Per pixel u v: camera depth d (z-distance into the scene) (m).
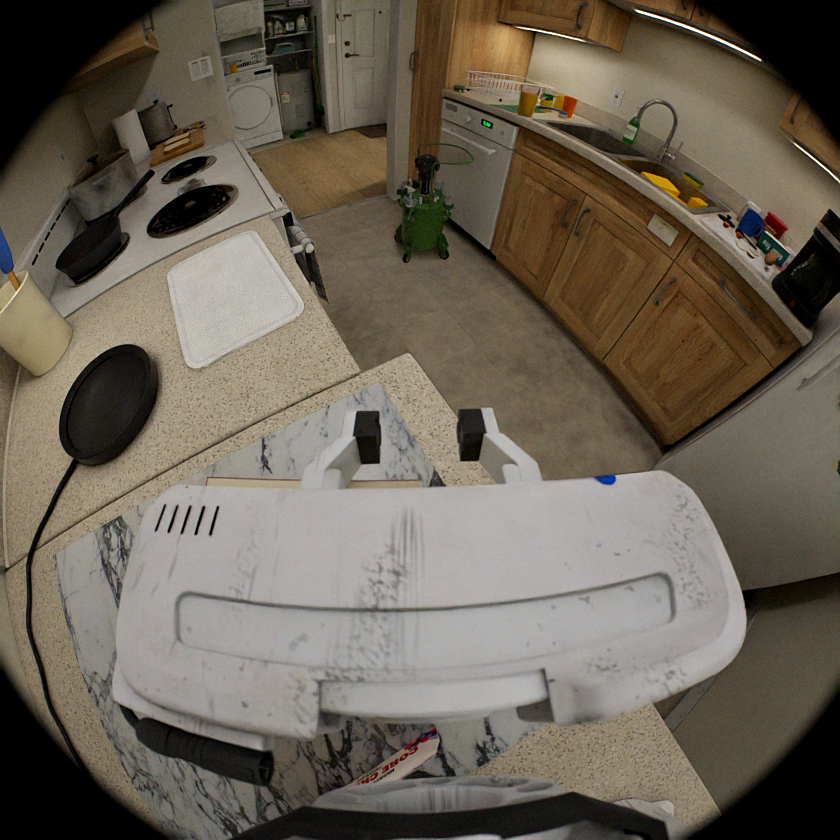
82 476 0.294
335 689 0.057
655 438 1.441
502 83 1.346
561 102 1.251
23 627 0.182
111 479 0.299
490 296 1.783
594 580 0.080
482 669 0.065
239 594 0.075
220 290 0.443
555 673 0.062
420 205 1.576
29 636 0.176
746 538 0.928
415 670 0.065
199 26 0.657
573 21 0.762
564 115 1.194
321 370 0.389
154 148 0.897
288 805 0.167
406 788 0.066
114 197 0.571
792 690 0.464
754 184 0.811
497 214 1.605
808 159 0.528
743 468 0.883
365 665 0.067
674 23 0.533
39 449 0.298
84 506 0.278
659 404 1.296
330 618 0.075
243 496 0.098
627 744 0.209
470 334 1.636
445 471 0.343
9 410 0.310
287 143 2.947
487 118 1.244
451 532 0.092
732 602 0.063
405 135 1.810
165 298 0.439
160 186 0.671
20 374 0.350
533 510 0.097
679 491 0.098
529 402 1.476
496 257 1.898
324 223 2.052
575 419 1.454
